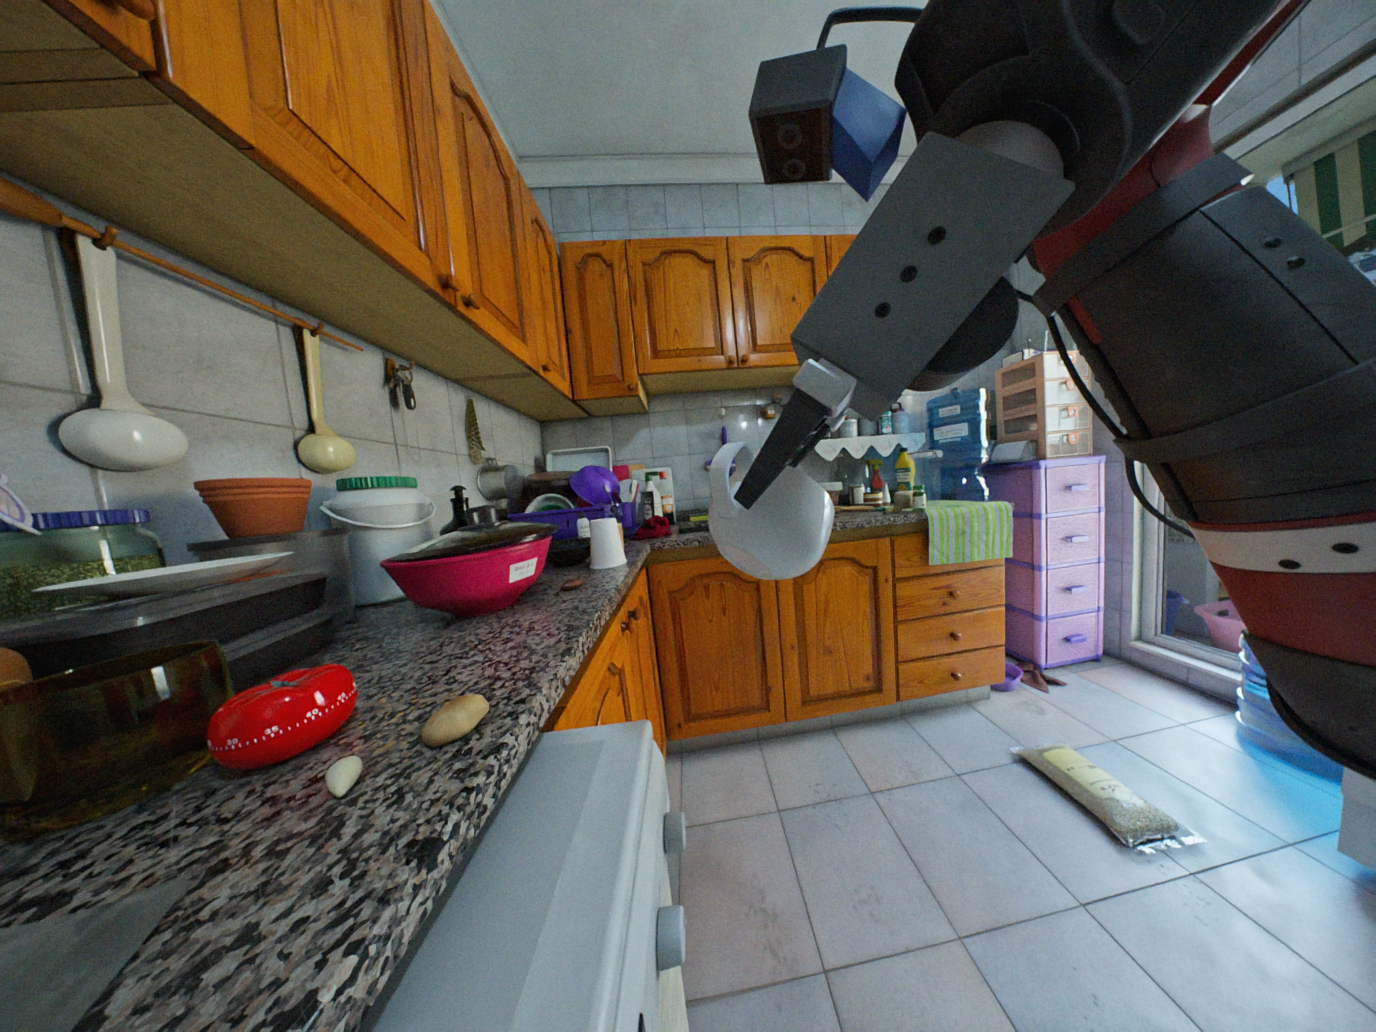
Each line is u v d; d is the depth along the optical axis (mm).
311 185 354
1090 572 1336
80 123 265
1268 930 552
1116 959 545
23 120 257
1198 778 835
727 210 1527
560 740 253
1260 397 142
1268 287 137
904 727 1145
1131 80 82
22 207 286
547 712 251
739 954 609
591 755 235
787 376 1458
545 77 1103
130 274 366
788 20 1015
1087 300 187
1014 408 1441
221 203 350
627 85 1152
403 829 143
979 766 956
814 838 809
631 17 976
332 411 592
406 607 509
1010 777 909
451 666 300
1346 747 149
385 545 538
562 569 701
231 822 151
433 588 384
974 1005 516
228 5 287
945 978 549
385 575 537
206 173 318
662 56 1079
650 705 836
